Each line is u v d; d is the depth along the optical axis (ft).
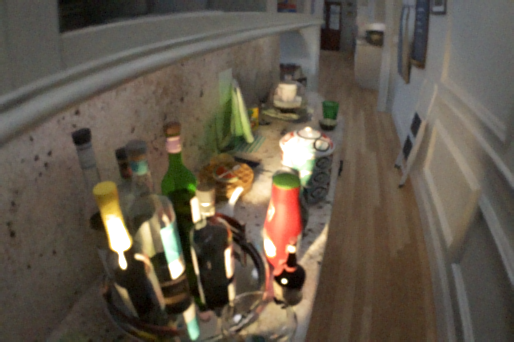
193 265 2.147
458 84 5.419
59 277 1.580
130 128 2.202
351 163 10.014
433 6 6.923
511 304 2.378
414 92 9.900
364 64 18.732
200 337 1.609
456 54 5.474
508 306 2.430
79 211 1.763
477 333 2.951
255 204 2.856
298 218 1.986
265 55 5.398
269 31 1.927
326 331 4.650
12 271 1.203
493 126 3.651
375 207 7.817
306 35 14.533
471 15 4.374
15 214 1.243
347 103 16.125
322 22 5.061
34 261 1.377
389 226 7.093
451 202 5.351
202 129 3.434
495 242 3.091
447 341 3.721
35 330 1.318
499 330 2.431
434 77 7.332
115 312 1.527
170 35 0.952
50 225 1.511
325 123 4.602
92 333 1.538
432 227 6.216
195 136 3.293
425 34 7.954
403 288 5.336
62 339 1.349
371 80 19.077
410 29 10.620
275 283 1.772
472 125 4.625
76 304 1.719
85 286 1.829
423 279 5.471
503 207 3.178
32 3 0.419
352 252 6.376
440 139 6.592
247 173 3.108
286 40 14.961
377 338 4.401
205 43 1.143
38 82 0.489
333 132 4.407
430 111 7.675
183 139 3.047
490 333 2.614
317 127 4.572
